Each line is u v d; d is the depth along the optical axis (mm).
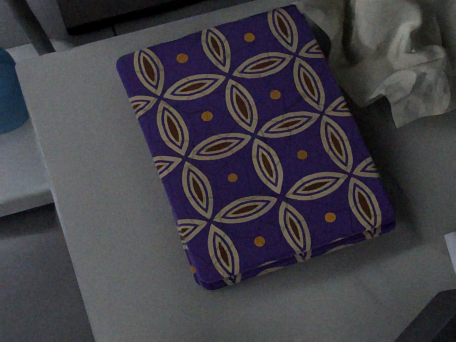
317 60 687
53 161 717
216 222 648
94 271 691
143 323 680
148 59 685
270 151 664
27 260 1536
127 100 734
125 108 731
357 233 657
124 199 709
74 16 1632
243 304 686
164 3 1645
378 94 682
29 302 1515
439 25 752
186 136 666
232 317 682
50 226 1555
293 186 656
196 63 683
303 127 670
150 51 687
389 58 727
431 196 714
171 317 682
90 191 710
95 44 748
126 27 1670
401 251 700
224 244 643
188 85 677
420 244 702
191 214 650
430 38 721
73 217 703
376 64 736
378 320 684
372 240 702
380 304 687
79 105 731
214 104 673
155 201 709
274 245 644
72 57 744
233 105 673
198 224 648
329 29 699
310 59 687
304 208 652
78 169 715
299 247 644
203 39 690
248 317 683
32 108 730
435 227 706
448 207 711
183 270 693
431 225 707
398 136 728
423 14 692
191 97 675
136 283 689
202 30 694
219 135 666
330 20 703
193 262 646
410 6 687
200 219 649
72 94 734
